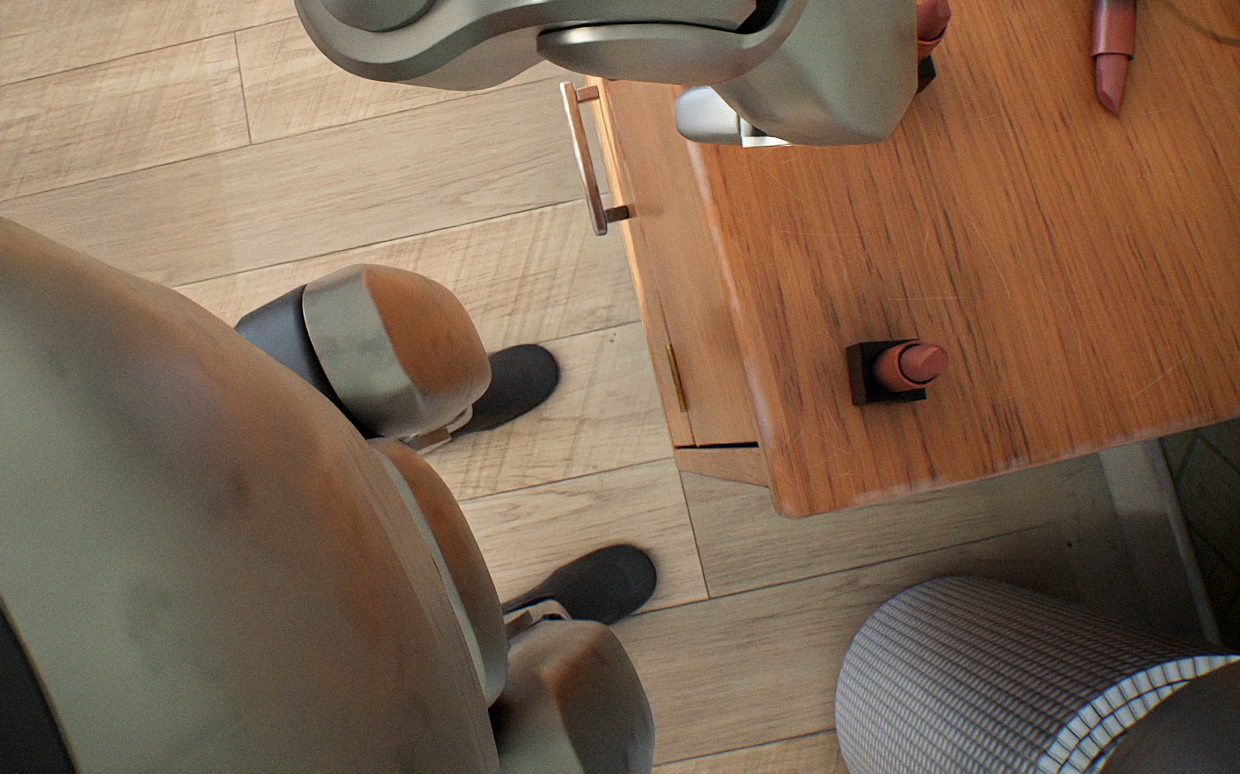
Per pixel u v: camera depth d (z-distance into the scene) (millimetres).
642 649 1157
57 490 166
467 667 336
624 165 896
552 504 1207
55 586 156
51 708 146
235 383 224
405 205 1316
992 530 1148
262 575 188
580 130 973
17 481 162
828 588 1152
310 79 1372
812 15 264
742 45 243
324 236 1317
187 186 1353
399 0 236
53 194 1370
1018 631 848
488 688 470
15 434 167
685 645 1154
